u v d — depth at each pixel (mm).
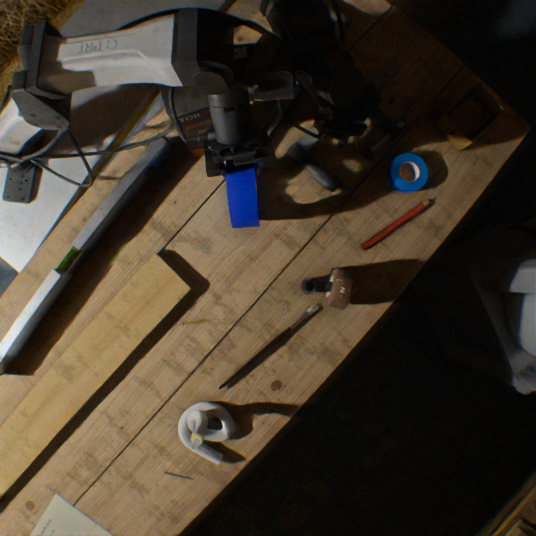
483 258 1001
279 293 712
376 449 1464
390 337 1479
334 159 720
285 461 1463
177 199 718
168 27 374
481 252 1109
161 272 695
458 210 717
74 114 751
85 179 749
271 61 421
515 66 1518
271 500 1457
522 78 1516
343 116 582
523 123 723
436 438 1465
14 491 698
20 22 1347
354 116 574
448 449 1463
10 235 742
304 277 713
